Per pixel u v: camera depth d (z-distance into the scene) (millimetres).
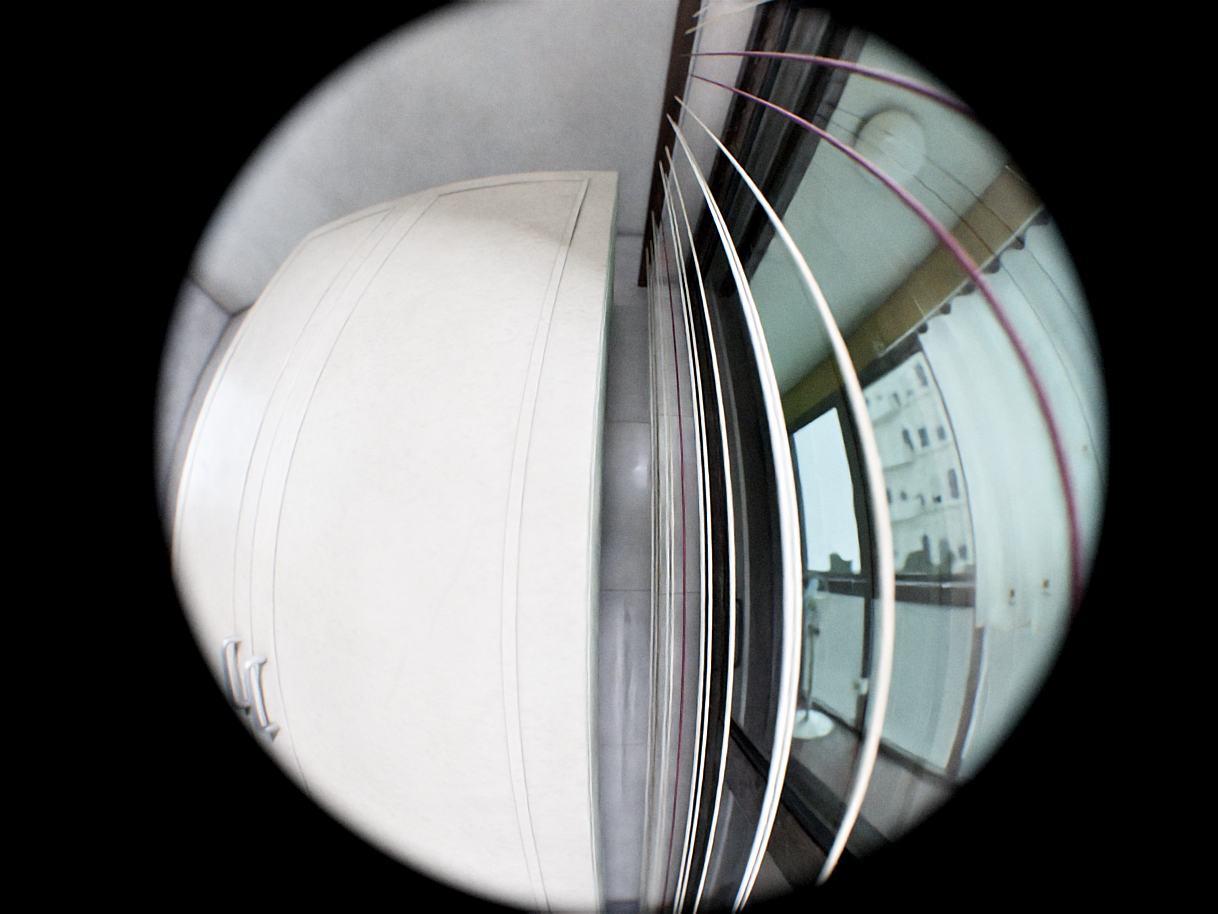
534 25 236
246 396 215
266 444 200
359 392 237
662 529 581
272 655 119
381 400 236
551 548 210
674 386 696
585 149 643
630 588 580
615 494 647
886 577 59
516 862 86
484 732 149
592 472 252
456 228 341
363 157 454
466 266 308
